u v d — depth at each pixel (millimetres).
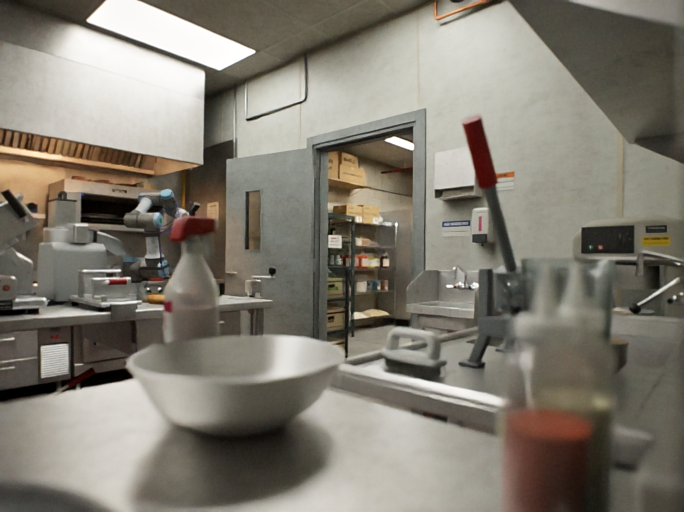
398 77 3164
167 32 3426
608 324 1726
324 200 3797
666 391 731
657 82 1125
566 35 901
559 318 300
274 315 3850
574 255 2042
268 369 647
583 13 819
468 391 679
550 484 279
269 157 3884
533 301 871
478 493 378
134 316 1821
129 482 389
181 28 3367
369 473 413
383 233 7808
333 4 3056
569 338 288
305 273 3692
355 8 3103
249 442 481
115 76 3501
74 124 3284
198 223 712
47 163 4092
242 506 355
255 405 441
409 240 7448
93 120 3384
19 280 1789
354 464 432
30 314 1660
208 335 693
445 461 439
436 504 360
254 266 3963
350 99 3465
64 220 2089
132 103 3605
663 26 855
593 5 628
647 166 2168
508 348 1050
